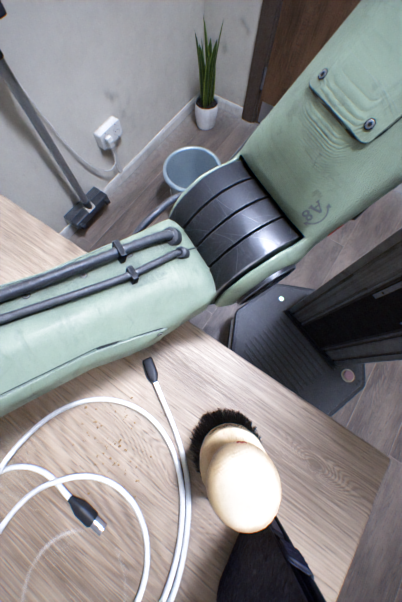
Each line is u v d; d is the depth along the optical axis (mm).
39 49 797
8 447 253
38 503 238
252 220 150
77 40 872
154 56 1173
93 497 239
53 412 256
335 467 244
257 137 149
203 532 229
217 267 159
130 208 1399
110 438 254
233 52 1343
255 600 161
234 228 151
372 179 122
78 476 235
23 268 315
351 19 113
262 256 146
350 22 112
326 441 251
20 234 330
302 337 913
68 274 130
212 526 231
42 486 232
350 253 1298
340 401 845
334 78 109
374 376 1107
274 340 911
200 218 159
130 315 143
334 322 731
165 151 1527
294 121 126
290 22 1117
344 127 112
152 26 1080
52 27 793
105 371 275
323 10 1028
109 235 1346
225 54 1373
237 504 153
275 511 153
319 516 232
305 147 126
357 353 723
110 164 1315
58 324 125
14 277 311
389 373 1111
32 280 122
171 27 1163
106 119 1144
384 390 1089
